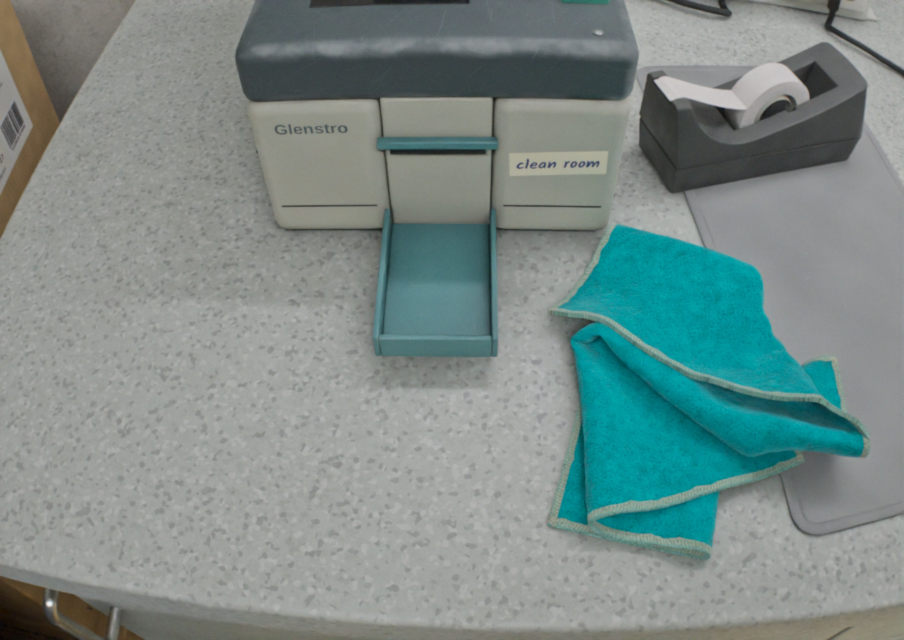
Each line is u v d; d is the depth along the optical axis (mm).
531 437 367
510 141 381
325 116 371
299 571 329
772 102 437
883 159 478
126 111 526
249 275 430
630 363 368
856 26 585
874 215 446
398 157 395
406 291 403
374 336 372
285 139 383
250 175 479
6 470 358
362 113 369
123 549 334
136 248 446
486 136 382
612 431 348
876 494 335
